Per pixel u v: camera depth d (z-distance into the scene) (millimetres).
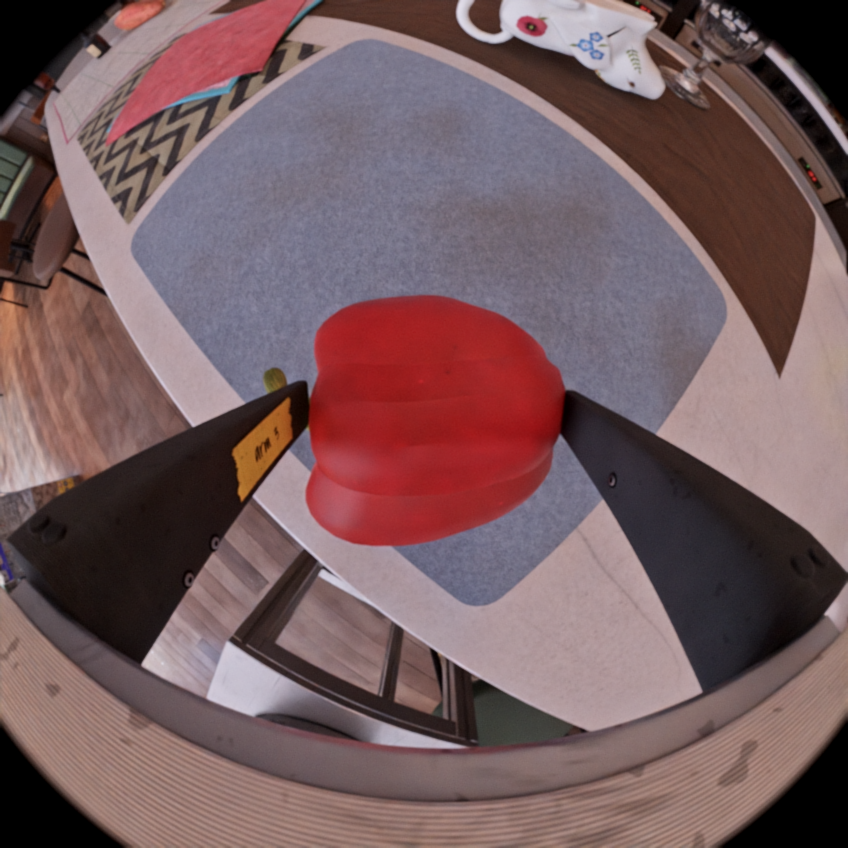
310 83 160
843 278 148
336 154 166
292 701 340
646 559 50
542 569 185
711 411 174
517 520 179
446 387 81
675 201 161
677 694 192
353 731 341
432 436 78
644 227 163
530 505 178
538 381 86
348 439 80
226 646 336
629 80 129
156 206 171
